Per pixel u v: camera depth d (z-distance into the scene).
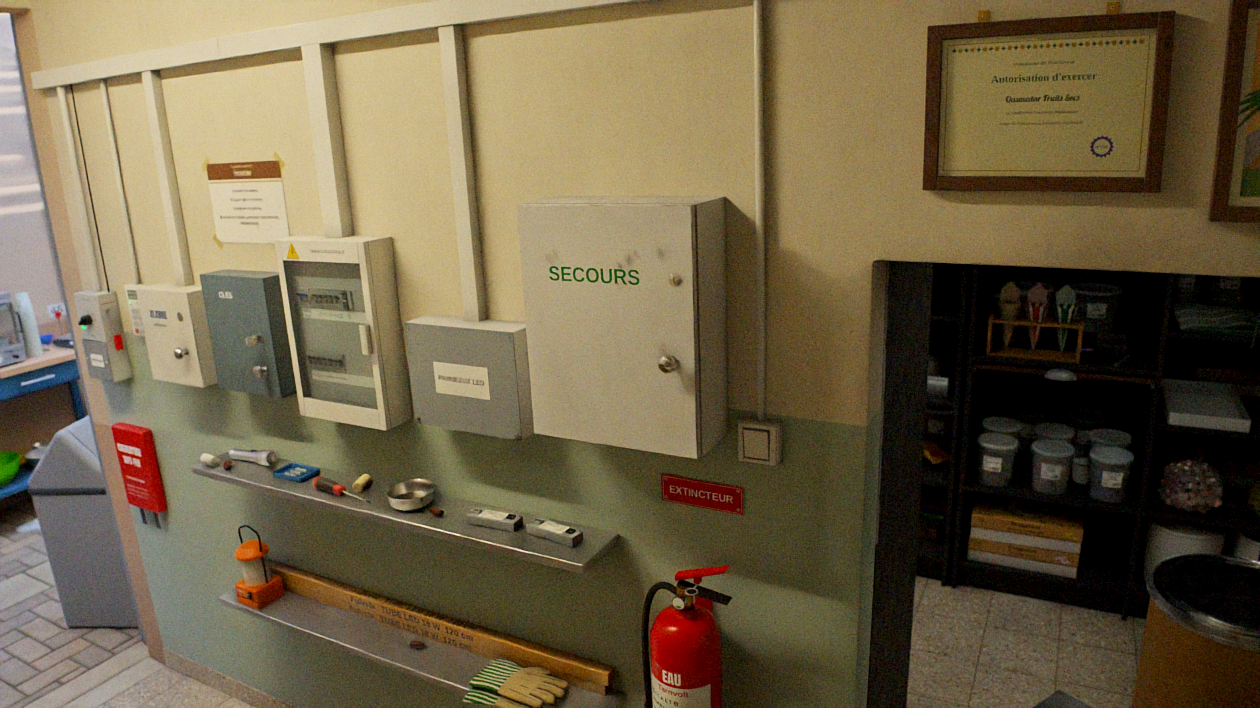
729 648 1.775
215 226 2.234
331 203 1.947
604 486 1.824
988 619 3.083
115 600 3.217
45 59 2.444
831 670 1.668
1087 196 1.244
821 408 1.540
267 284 2.088
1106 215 1.238
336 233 1.964
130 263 2.479
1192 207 1.181
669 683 1.657
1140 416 3.156
